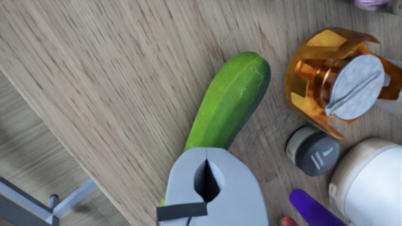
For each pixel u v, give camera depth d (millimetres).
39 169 1171
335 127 401
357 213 389
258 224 168
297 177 414
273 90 339
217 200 184
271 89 337
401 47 387
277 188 408
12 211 300
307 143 350
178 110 305
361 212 383
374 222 370
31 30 230
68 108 264
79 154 285
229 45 296
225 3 278
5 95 1023
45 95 253
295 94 350
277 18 304
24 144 1112
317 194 446
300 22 316
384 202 358
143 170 318
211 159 230
